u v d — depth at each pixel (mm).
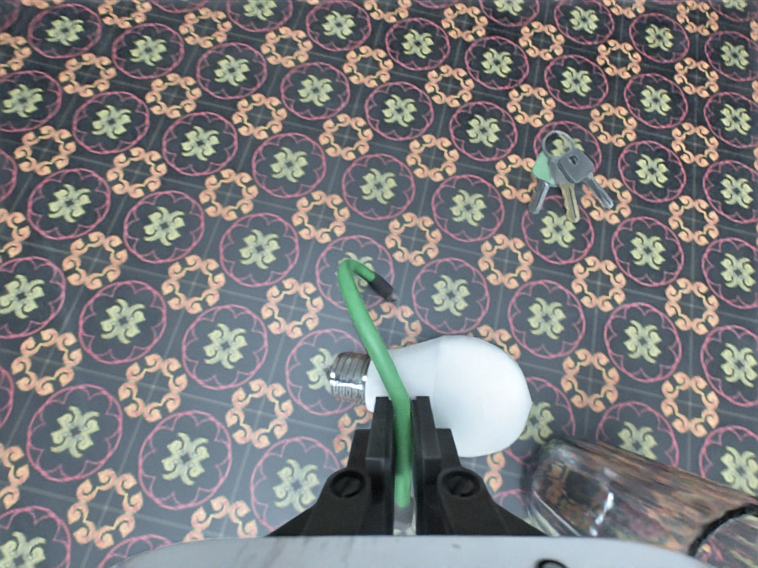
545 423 188
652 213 223
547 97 240
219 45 236
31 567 161
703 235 221
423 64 241
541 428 187
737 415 195
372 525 78
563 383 194
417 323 197
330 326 194
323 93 231
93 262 196
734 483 186
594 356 198
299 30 242
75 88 222
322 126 225
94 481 170
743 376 200
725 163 235
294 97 229
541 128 234
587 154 231
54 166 208
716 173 232
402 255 207
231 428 179
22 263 194
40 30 231
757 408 196
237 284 197
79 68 226
